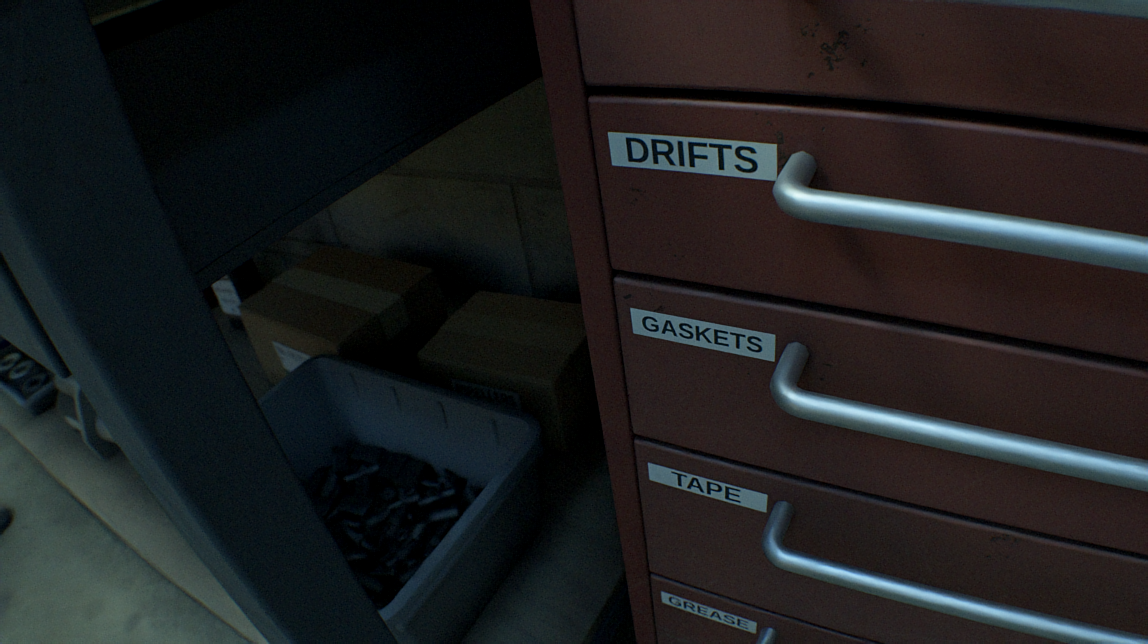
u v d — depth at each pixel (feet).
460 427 2.540
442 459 2.720
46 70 0.573
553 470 2.781
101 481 3.067
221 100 0.984
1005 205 0.751
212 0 2.696
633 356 1.218
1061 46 0.622
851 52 0.752
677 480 1.348
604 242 1.136
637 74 0.912
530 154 3.179
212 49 0.949
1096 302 0.745
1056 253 0.631
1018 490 0.952
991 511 1.001
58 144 0.601
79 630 3.048
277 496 0.939
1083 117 0.647
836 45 0.757
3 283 0.761
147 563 3.418
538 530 2.499
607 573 2.328
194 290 0.778
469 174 3.458
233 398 0.852
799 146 0.854
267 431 0.909
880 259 0.880
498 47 1.551
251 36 1.003
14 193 0.571
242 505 0.885
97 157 0.642
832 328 0.979
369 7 1.200
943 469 1.008
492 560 2.229
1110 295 0.730
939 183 0.782
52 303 0.652
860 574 1.071
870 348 0.963
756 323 1.045
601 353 1.284
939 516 1.067
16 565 3.464
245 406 0.871
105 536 3.619
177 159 0.939
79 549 3.544
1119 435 0.814
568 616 2.204
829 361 1.013
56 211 0.613
